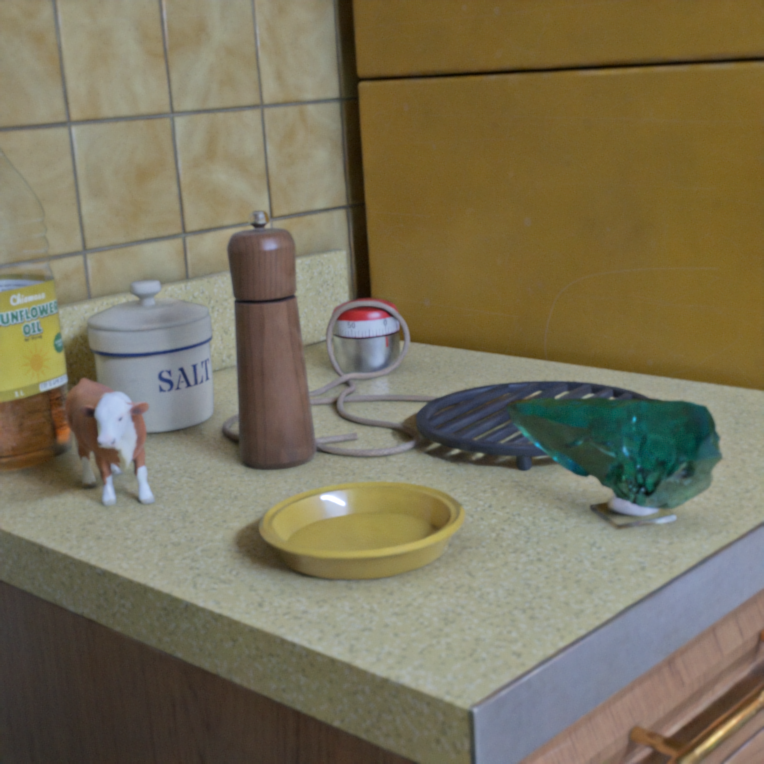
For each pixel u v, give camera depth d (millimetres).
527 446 847
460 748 555
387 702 582
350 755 610
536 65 1113
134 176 1123
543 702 581
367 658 598
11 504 850
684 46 1011
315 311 1278
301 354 885
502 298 1198
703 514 754
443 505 746
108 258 1115
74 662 778
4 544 807
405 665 588
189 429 1004
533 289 1171
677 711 777
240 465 904
